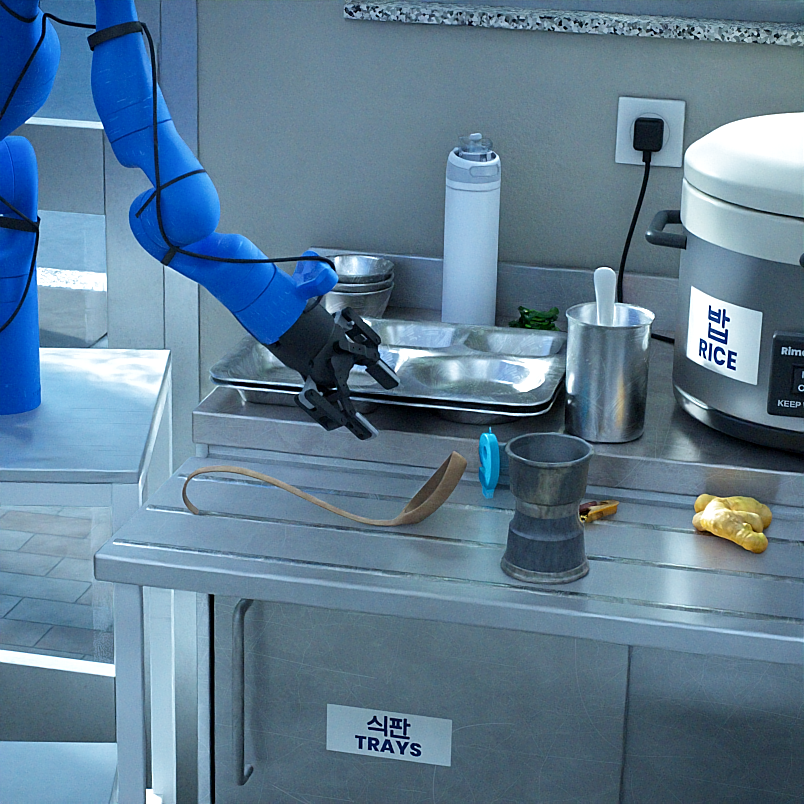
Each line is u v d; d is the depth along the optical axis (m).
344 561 2.316
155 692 3.061
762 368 2.446
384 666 2.673
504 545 2.362
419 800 2.720
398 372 2.626
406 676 2.670
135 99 2.262
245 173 3.069
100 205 3.149
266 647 2.704
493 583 2.263
